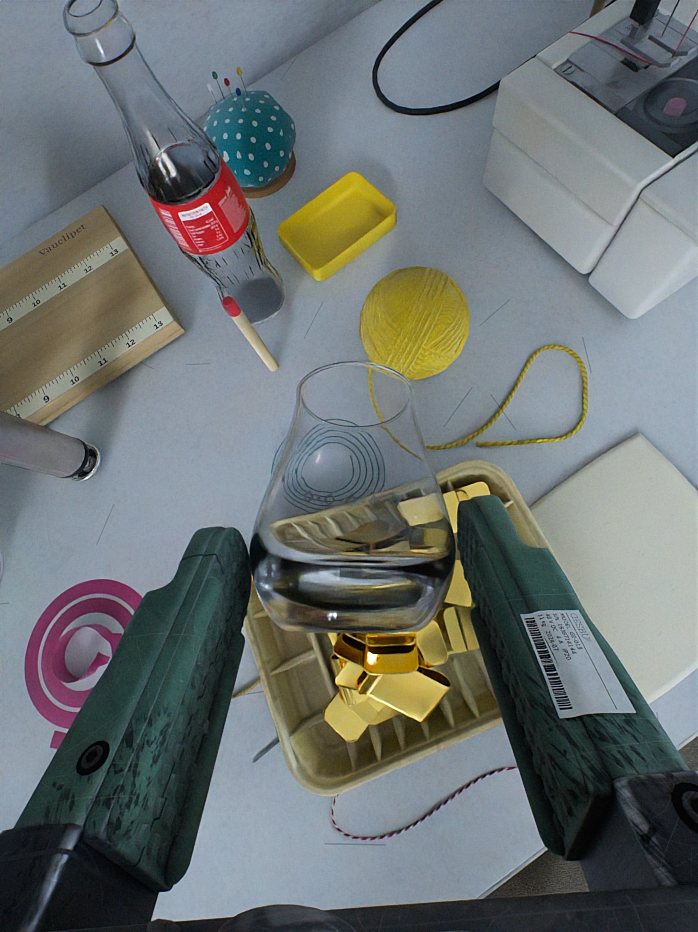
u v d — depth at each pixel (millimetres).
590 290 283
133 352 301
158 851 67
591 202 238
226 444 290
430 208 319
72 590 277
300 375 296
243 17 342
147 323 302
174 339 319
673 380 260
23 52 290
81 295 317
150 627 84
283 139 314
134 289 312
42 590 280
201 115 381
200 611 88
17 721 260
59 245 334
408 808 220
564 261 292
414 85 354
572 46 240
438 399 278
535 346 278
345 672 198
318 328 305
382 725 229
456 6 372
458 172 324
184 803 76
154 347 309
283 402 293
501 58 349
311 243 323
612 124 223
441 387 280
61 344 308
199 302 325
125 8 301
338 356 296
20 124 318
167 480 289
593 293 282
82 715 70
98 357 300
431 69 356
